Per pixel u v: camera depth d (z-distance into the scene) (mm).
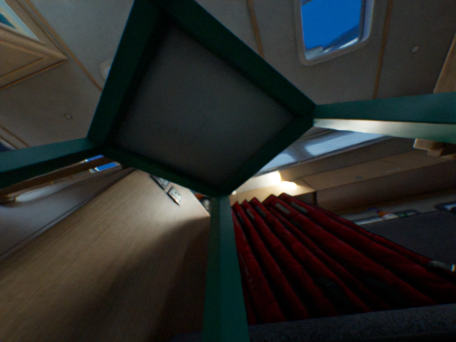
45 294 152
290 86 259
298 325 189
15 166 177
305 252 396
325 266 358
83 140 288
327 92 1295
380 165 1190
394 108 149
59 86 1192
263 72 245
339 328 171
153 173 358
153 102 295
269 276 399
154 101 294
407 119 132
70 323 159
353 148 1287
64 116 1328
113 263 224
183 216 479
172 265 339
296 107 280
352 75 1226
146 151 359
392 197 1226
